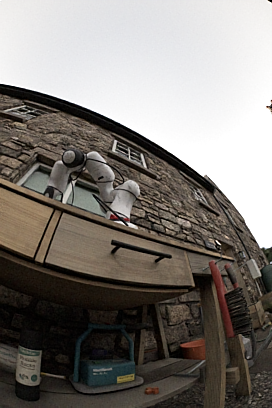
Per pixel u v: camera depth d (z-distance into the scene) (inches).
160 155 185.40
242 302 9.78
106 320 31.85
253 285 94.10
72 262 9.68
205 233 102.91
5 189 10.03
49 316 25.34
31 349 7.32
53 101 126.29
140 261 13.04
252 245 187.89
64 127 106.17
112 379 9.79
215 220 140.20
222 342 11.33
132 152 152.35
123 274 11.18
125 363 12.52
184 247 17.76
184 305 47.46
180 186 149.94
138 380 10.55
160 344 26.01
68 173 28.73
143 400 5.95
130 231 14.76
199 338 37.79
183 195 130.80
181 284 13.38
